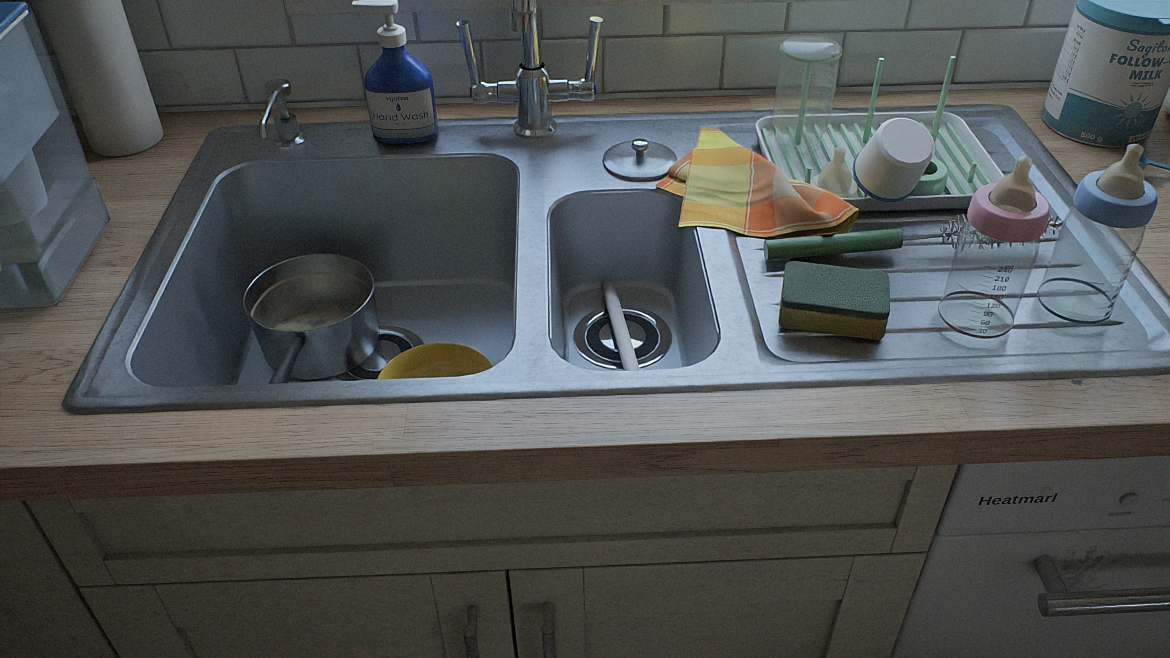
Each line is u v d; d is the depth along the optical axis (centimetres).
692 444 75.5
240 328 110.5
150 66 117.1
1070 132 111.9
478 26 115.8
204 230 102.3
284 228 115.3
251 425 77.2
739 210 100.4
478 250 118.4
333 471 75.6
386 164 110.9
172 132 115.8
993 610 97.8
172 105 120.6
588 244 107.9
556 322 95.0
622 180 105.6
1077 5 107.4
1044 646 102.8
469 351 103.5
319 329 101.8
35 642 92.6
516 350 83.7
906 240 97.3
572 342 103.2
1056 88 112.3
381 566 87.1
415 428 76.8
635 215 106.0
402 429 76.8
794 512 86.0
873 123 114.2
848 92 122.4
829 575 91.1
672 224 105.6
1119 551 92.2
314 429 76.8
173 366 92.3
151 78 118.1
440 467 75.9
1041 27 119.2
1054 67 122.5
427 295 118.8
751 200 100.6
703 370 81.5
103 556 85.1
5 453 75.1
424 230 116.4
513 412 78.1
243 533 84.5
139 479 75.3
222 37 115.2
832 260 94.7
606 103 120.5
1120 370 80.9
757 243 97.1
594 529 86.2
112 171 108.8
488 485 80.6
